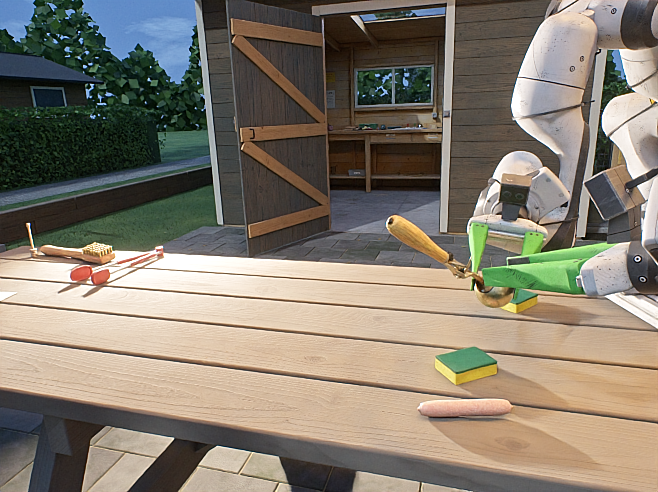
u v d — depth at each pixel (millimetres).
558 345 837
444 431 624
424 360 802
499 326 918
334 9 4186
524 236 712
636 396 684
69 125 7405
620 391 697
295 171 4243
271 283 1195
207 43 4609
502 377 744
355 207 5906
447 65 4058
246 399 710
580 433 611
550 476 542
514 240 735
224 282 1214
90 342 910
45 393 744
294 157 4206
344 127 7349
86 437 818
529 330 897
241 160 3729
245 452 1679
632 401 673
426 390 719
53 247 1496
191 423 668
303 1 4254
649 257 410
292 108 4097
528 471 551
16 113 6473
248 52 3604
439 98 6943
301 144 4254
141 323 987
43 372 807
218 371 791
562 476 542
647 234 357
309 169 4390
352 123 7325
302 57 4103
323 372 776
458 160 4262
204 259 1417
